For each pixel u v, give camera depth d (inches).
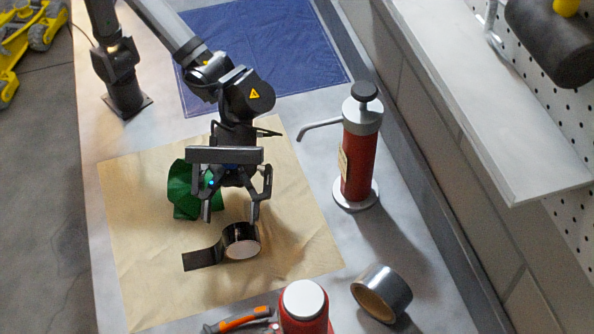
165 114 51.27
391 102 46.43
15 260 82.21
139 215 44.83
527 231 31.09
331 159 48.01
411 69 41.95
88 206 45.41
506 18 22.33
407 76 42.76
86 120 50.98
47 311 77.39
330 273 41.72
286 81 53.52
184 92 52.84
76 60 55.81
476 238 37.76
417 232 43.69
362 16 49.42
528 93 25.79
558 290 29.25
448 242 40.43
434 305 40.08
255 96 38.55
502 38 27.20
